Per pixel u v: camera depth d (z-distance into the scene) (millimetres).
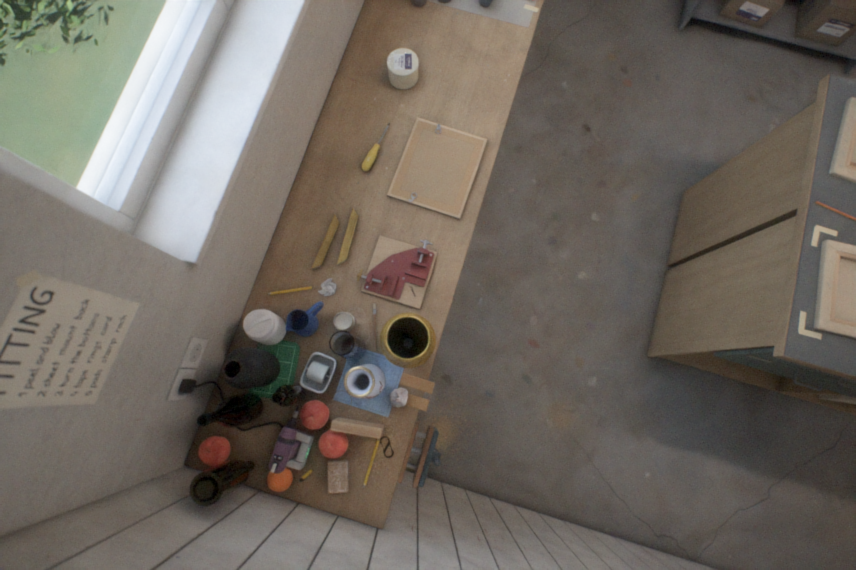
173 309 1017
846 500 2152
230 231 1162
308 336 1369
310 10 1223
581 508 2133
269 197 1326
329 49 1426
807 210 1462
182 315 1061
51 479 804
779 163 1712
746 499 2148
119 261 806
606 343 2276
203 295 1127
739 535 2119
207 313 1174
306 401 1334
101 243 752
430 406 2211
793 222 1544
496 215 2393
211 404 1330
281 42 1098
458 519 1611
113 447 954
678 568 1880
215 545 908
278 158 1306
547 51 2574
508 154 2457
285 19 1109
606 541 1966
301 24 1198
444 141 1475
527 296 2315
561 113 2504
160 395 1072
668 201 2417
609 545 1911
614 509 2134
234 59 1088
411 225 1436
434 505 1698
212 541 920
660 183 2435
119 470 1001
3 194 570
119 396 922
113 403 910
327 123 1497
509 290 2320
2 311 617
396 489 1759
